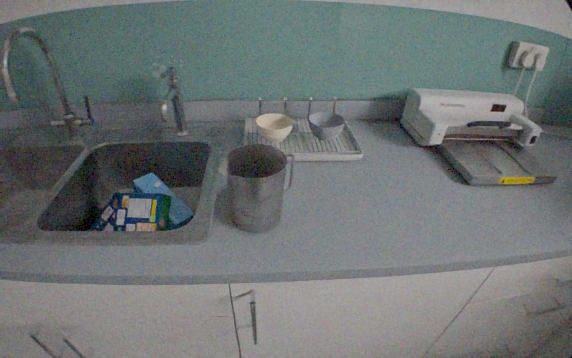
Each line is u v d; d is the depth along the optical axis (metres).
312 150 0.846
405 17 0.841
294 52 0.891
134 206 0.668
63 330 0.658
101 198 0.868
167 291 0.565
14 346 0.735
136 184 0.726
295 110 0.994
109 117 0.963
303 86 0.958
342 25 0.850
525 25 0.852
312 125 0.803
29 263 0.502
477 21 0.849
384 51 0.902
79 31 0.801
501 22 0.850
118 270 0.505
